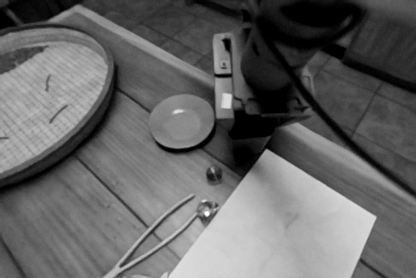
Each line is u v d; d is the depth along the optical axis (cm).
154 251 29.4
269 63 18.9
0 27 173.1
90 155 38.3
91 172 37.0
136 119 41.8
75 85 46.6
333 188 33.4
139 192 34.5
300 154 36.5
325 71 147.3
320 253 29.0
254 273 28.3
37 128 41.2
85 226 32.3
